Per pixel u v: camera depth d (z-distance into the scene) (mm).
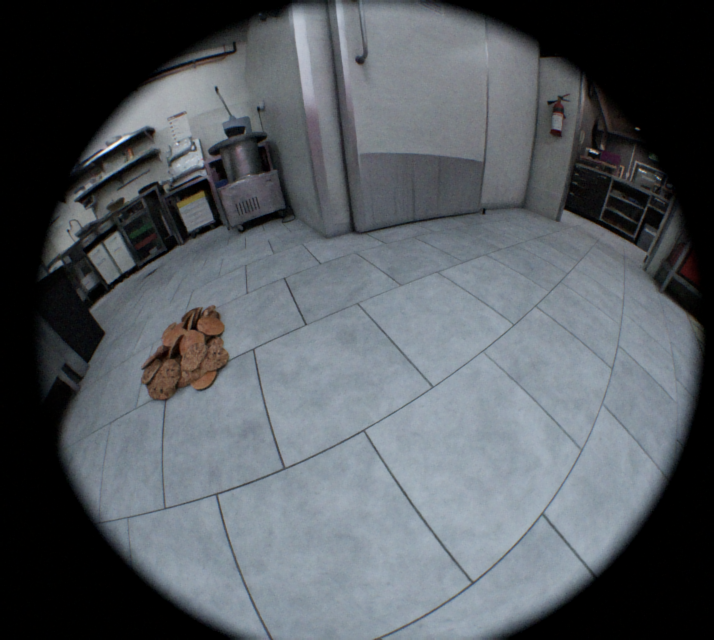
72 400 331
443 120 746
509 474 250
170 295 846
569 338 433
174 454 289
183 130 1322
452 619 98
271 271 821
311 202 1006
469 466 276
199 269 1034
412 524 223
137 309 823
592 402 293
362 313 569
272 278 773
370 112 610
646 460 147
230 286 780
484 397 363
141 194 1217
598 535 111
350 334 516
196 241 1789
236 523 215
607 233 1556
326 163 769
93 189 868
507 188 1437
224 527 206
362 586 155
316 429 350
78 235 845
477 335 479
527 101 825
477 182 1139
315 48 346
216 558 159
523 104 843
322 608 125
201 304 710
